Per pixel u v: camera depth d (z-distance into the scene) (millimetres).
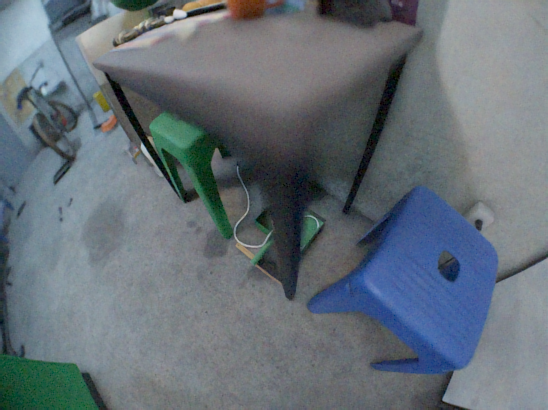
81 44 407
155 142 617
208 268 755
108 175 1088
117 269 726
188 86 82
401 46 133
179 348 569
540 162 220
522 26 111
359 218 870
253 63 76
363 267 324
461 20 207
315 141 71
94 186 1038
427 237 326
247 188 977
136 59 130
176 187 831
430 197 377
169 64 93
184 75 79
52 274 647
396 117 485
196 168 536
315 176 929
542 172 223
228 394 488
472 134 348
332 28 132
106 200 962
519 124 232
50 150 1513
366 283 294
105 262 738
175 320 629
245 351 582
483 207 411
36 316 466
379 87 459
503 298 401
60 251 742
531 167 248
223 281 727
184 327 617
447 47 270
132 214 902
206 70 76
